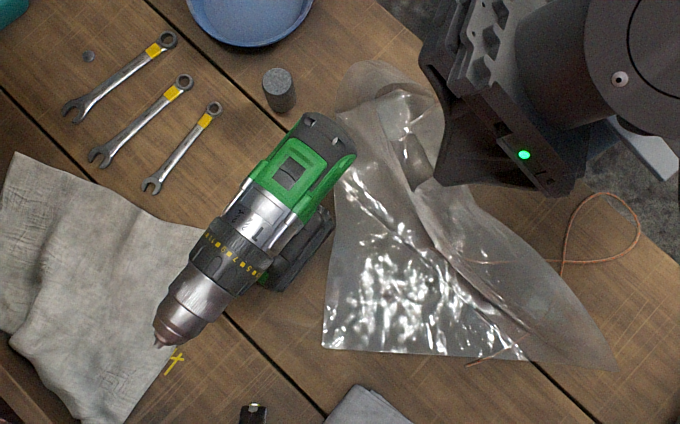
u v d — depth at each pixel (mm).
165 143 649
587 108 229
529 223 633
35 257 622
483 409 597
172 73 665
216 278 400
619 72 149
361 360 606
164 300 411
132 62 661
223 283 403
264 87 583
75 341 593
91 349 595
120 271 606
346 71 666
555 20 224
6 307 601
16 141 649
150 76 664
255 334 610
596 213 636
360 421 581
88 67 666
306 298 617
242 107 658
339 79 664
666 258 627
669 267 625
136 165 644
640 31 143
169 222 632
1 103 658
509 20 239
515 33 240
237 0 665
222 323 612
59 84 662
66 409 566
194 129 647
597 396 599
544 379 603
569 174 254
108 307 611
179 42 672
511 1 245
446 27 240
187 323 404
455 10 244
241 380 601
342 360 606
